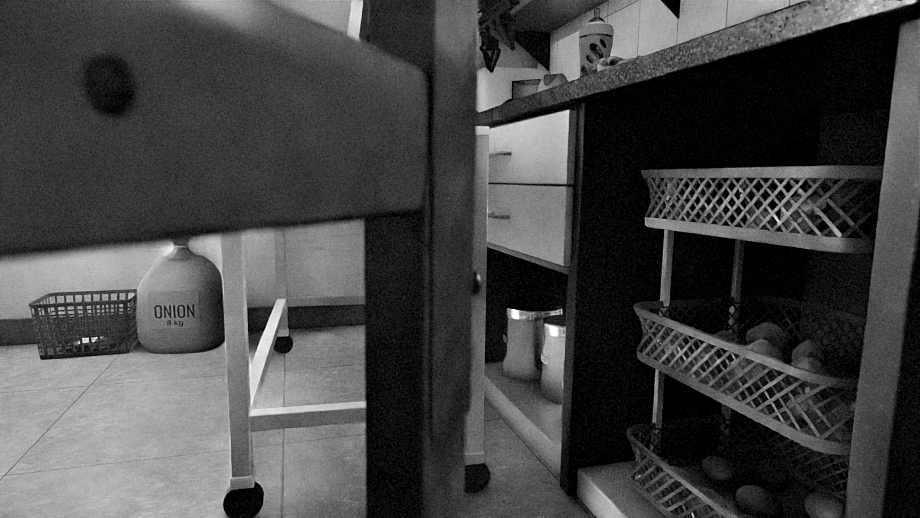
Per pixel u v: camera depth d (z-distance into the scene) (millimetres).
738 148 1180
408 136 195
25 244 81
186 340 2075
